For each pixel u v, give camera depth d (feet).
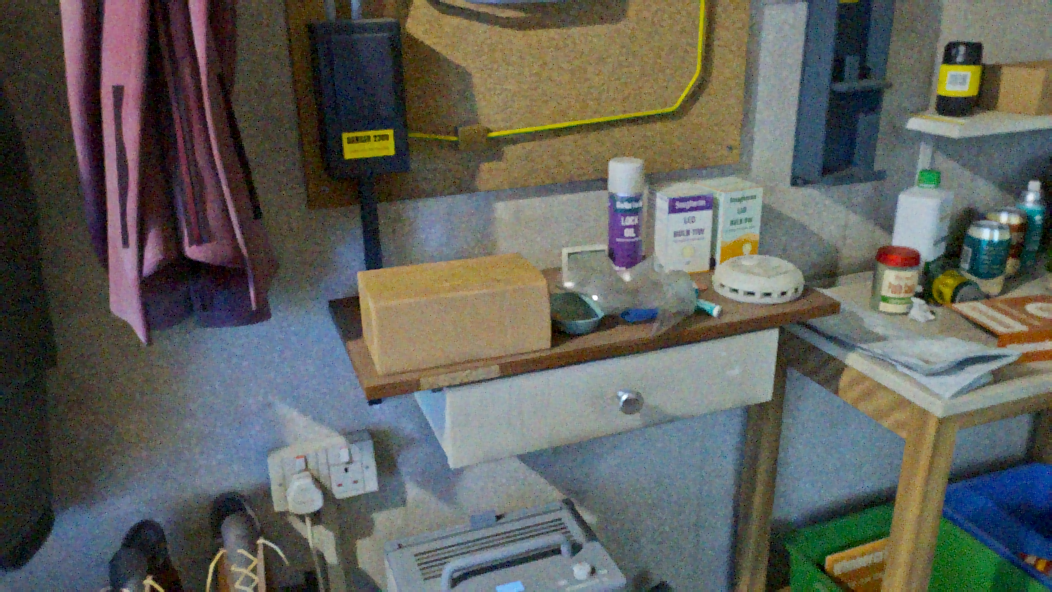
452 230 3.805
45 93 3.071
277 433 3.837
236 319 3.177
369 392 2.914
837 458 5.196
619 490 4.666
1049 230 5.178
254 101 3.330
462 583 3.739
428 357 3.001
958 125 4.083
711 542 5.056
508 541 4.008
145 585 3.271
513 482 4.394
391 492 4.154
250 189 2.839
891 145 4.524
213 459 3.771
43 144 3.123
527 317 3.073
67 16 2.505
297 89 3.315
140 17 2.503
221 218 2.734
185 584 3.929
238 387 3.700
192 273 3.252
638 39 3.747
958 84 4.225
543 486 4.471
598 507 4.654
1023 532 5.697
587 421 3.308
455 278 3.092
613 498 4.670
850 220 4.598
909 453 3.574
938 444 3.465
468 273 3.142
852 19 4.149
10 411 2.901
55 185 3.183
